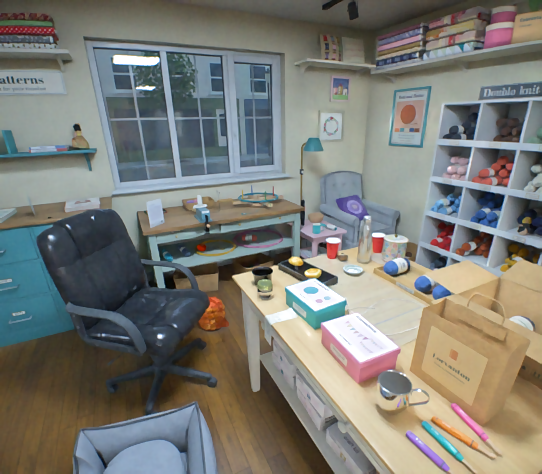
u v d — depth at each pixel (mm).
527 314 1064
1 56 1960
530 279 1073
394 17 2763
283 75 2992
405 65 2675
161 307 1727
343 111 3379
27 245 2003
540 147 1838
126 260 1765
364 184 3836
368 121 3562
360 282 1427
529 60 2069
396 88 3120
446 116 2401
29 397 1729
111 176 2598
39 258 2062
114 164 2650
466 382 746
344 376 898
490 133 2239
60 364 1979
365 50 3261
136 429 1328
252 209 2770
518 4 2035
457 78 2549
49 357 2041
